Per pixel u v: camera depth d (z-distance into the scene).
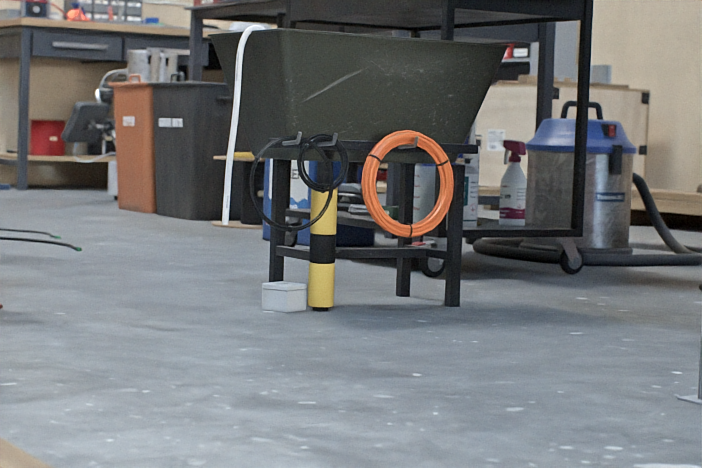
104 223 5.643
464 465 1.732
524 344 2.762
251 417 1.972
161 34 8.353
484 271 4.219
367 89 3.136
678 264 4.646
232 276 3.821
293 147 3.016
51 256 4.197
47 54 8.021
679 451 1.854
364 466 1.708
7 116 8.703
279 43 3.014
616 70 8.019
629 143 4.752
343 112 3.127
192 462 1.695
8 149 8.587
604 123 4.714
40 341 2.580
